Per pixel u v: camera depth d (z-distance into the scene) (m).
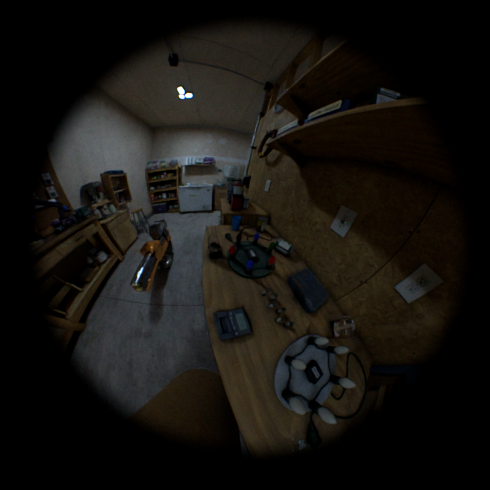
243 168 2.687
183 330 0.398
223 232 0.598
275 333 0.177
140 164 0.776
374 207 0.128
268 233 0.708
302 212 0.496
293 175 0.502
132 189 0.825
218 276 0.332
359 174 0.145
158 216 1.898
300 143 0.238
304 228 0.495
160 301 0.509
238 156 2.326
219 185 2.367
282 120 0.372
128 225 0.700
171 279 0.781
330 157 0.227
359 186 0.164
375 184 0.101
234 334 0.151
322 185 0.332
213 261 0.388
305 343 0.130
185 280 0.855
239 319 0.194
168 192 2.031
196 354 0.259
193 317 0.547
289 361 0.080
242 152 2.260
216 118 0.962
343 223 0.264
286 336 0.166
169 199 1.980
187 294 0.726
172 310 0.506
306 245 0.487
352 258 0.228
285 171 0.563
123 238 0.586
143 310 0.322
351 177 0.182
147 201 1.524
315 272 0.416
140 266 0.419
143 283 0.366
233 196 0.641
